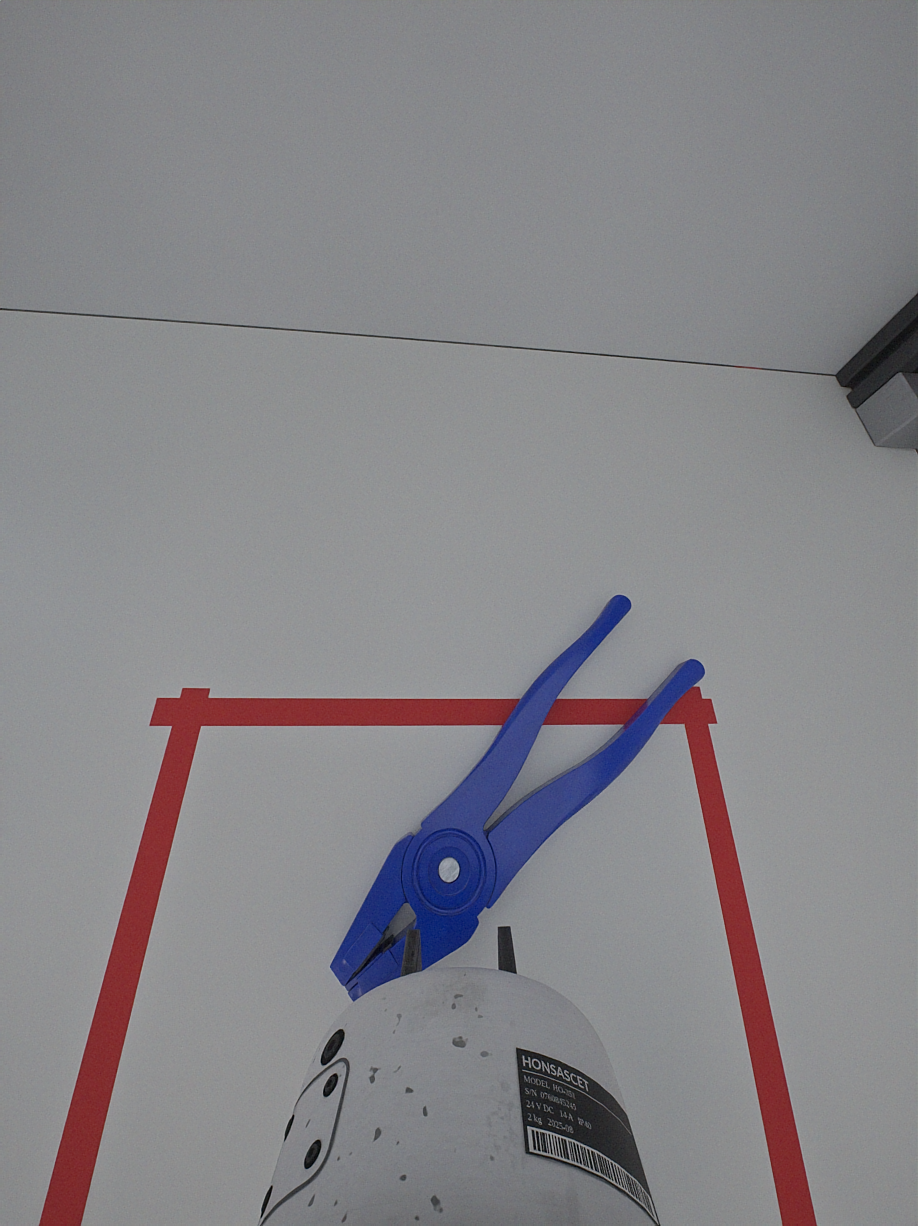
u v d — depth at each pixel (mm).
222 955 164
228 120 214
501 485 272
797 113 212
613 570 253
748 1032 168
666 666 231
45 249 266
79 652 206
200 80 201
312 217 253
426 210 250
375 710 207
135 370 286
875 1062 167
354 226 257
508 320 311
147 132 218
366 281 286
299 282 286
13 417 261
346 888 176
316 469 265
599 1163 72
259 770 192
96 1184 136
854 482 303
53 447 254
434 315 307
